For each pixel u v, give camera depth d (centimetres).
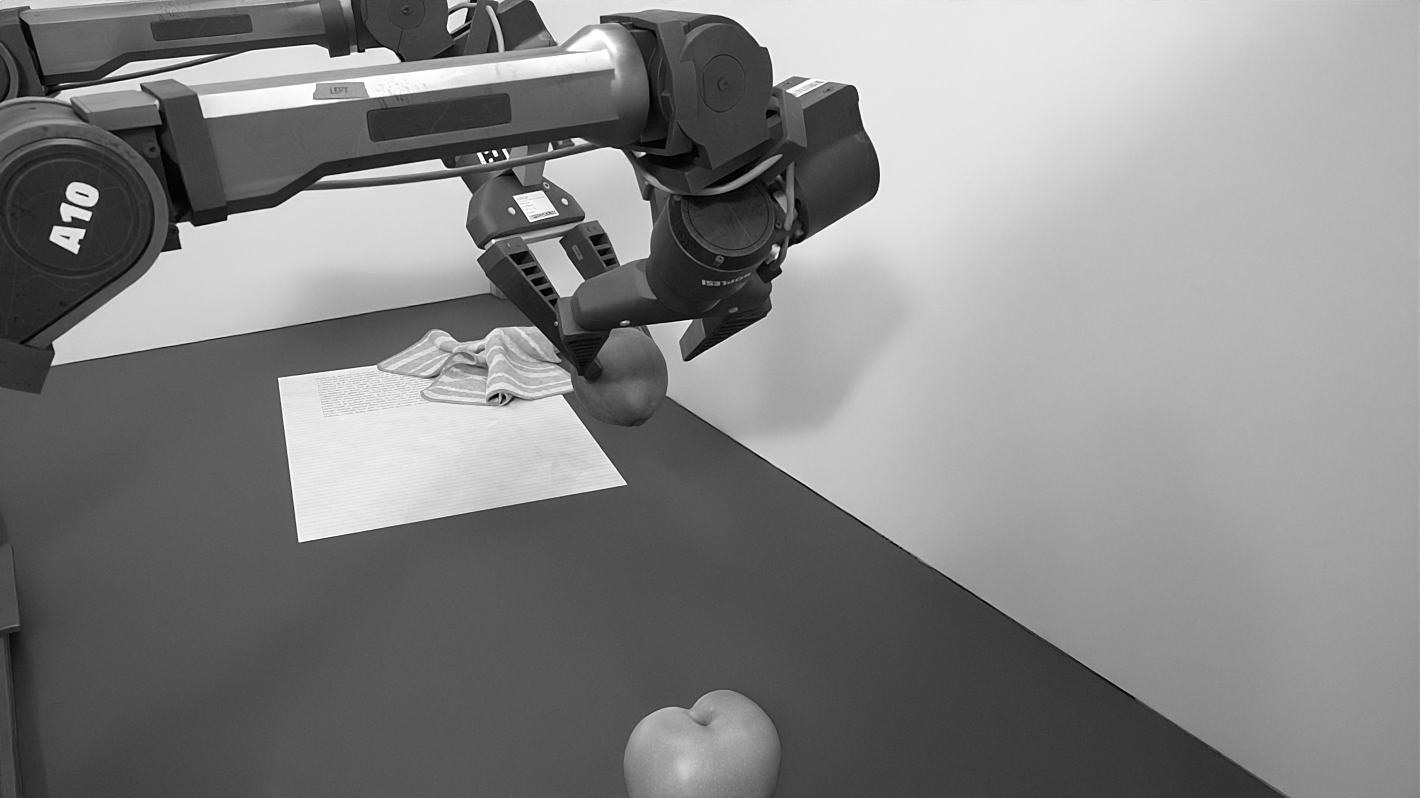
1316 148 58.9
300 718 75.9
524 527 100.1
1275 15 59.3
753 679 79.7
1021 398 80.8
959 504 89.0
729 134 53.2
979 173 79.7
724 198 57.4
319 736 74.2
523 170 82.4
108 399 127.9
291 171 43.9
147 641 84.3
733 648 83.1
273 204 44.4
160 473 110.4
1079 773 70.7
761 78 53.2
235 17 75.6
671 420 121.9
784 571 93.1
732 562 94.5
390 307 157.8
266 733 74.5
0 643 80.5
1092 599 79.0
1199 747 72.9
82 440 117.6
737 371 113.7
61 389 130.8
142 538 98.6
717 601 89.0
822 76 92.4
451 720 75.7
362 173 149.7
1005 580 86.3
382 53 146.0
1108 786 69.6
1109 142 69.8
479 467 111.3
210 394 129.2
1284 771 68.5
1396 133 55.4
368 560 95.0
